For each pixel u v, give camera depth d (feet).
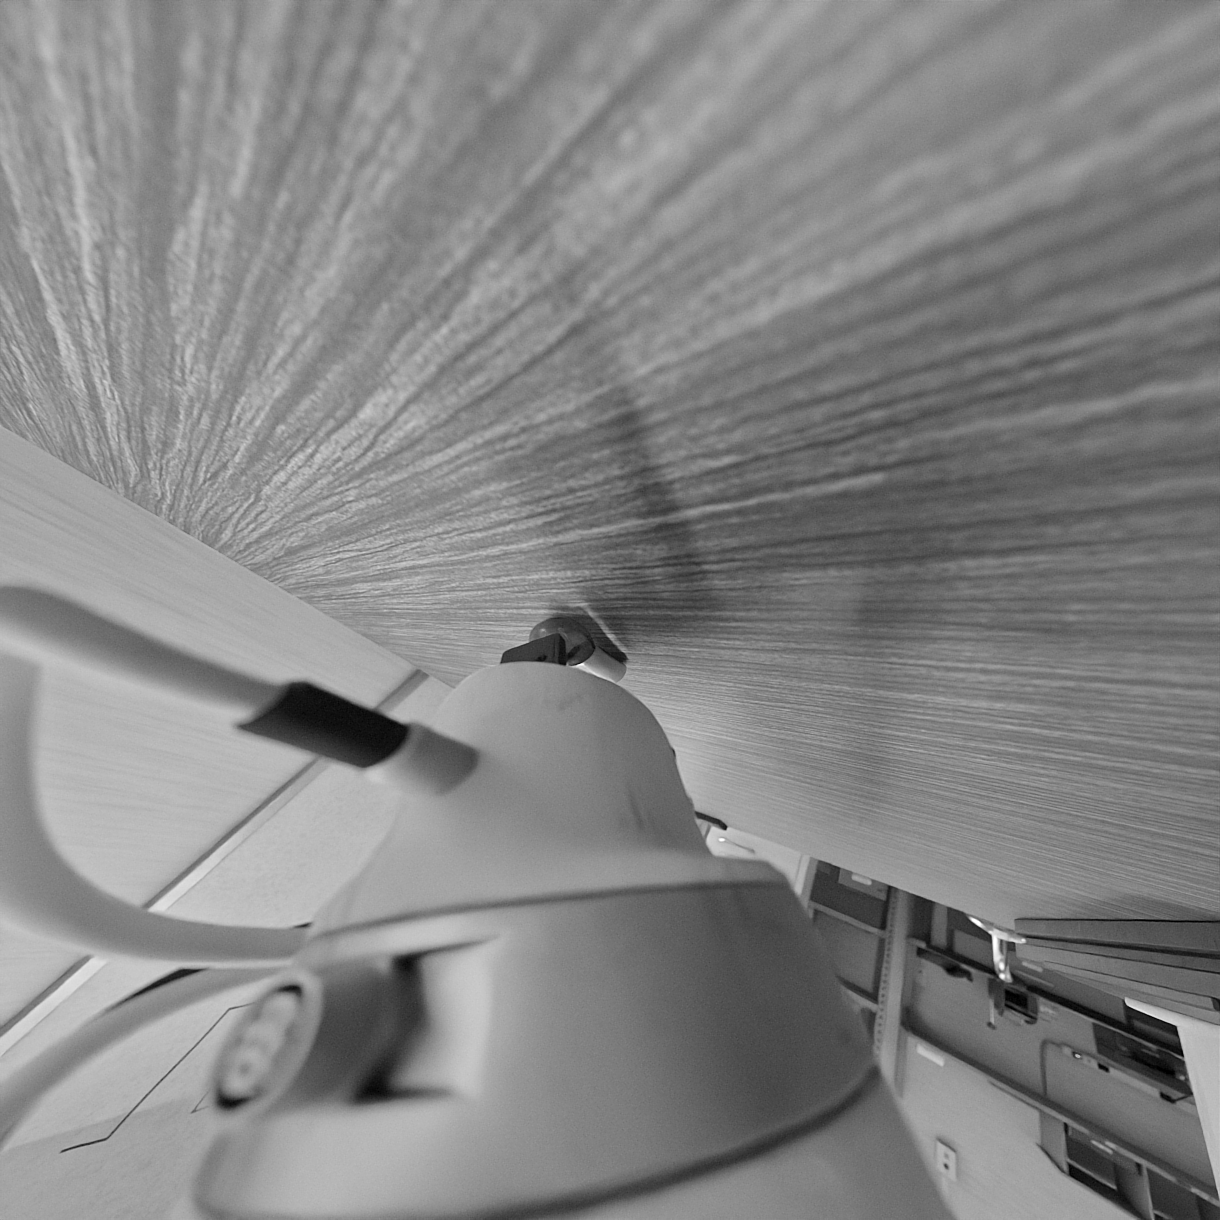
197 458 0.457
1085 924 0.800
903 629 0.262
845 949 7.980
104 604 1.071
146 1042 1.250
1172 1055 5.251
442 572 0.479
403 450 0.297
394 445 0.296
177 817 1.253
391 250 0.174
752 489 0.212
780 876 0.173
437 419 0.255
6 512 0.934
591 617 0.431
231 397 0.321
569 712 0.218
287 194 0.170
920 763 0.441
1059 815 0.423
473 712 0.210
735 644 0.364
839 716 0.414
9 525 0.939
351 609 0.865
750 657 0.375
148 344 0.301
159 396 0.364
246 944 0.179
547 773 0.176
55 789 1.054
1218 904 0.474
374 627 0.945
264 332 0.245
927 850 0.805
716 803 1.415
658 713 0.666
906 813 0.632
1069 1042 6.183
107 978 1.160
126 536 1.083
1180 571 0.167
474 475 0.291
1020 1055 6.258
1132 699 0.240
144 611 1.130
